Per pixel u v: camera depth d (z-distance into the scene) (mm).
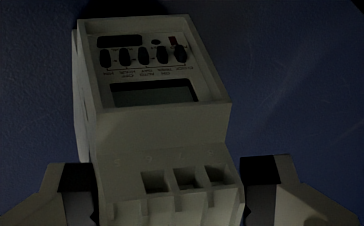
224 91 154
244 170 161
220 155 156
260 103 250
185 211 148
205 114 151
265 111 254
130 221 145
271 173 155
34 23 194
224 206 151
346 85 259
